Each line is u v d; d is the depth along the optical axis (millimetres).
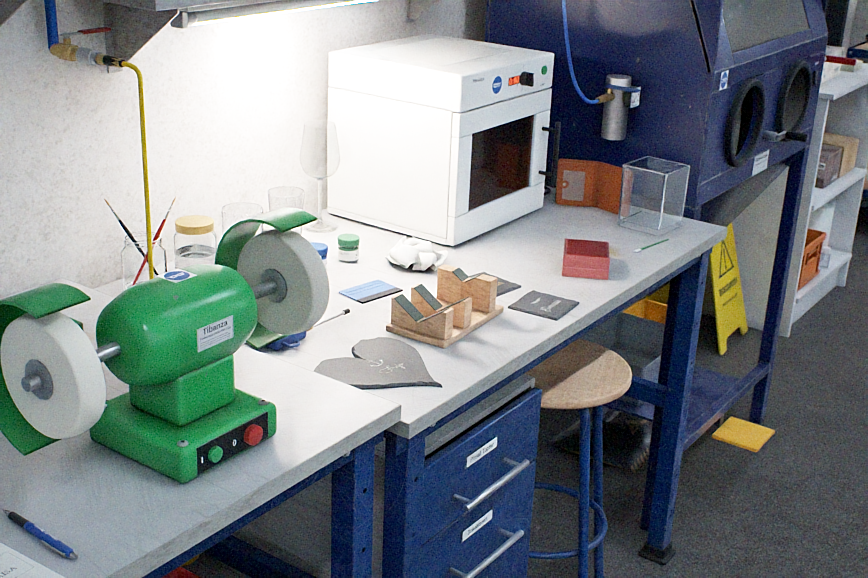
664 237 2464
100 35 1953
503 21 2759
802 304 4318
